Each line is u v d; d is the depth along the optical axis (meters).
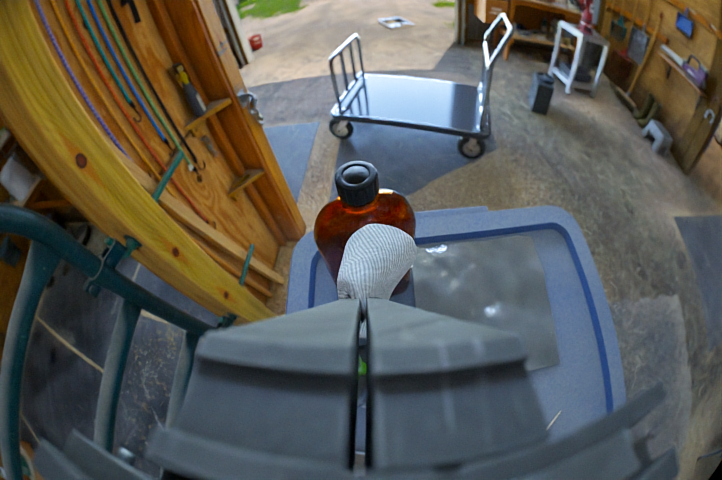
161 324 1.418
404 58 2.950
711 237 0.849
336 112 1.877
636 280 1.029
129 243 0.508
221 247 0.971
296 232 1.554
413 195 1.704
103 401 0.357
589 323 0.267
